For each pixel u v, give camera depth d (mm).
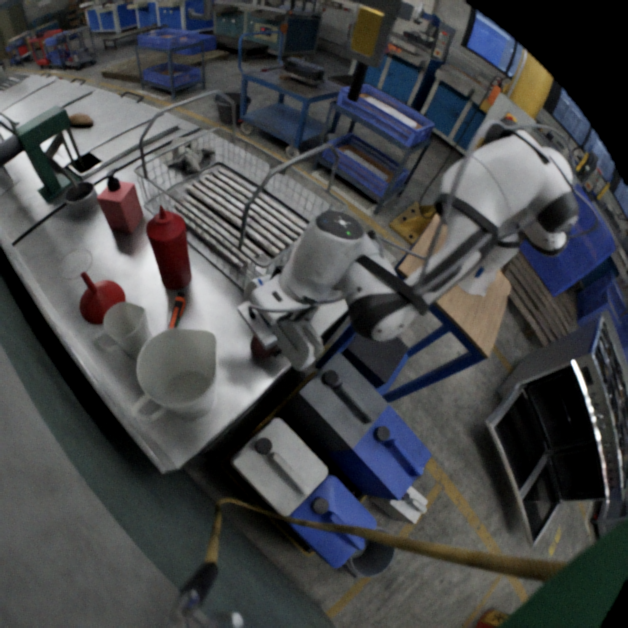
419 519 1384
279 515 990
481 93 1407
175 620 185
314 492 1002
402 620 1222
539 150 195
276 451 1038
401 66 1876
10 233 787
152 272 730
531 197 225
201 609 329
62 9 4166
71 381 718
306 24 2307
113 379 656
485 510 1373
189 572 411
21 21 3589
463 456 1470
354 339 1387
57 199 819
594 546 72
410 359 1629
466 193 273
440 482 1435
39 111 1003
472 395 1570
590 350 773
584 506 1284
